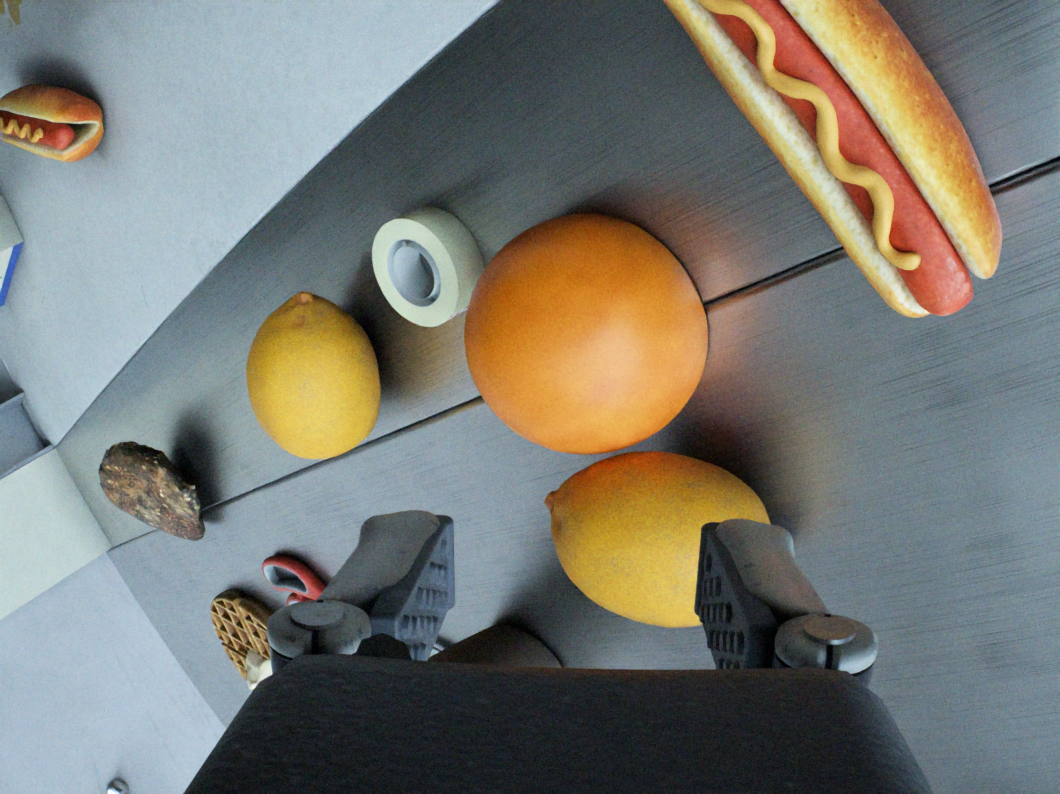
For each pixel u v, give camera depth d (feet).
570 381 1.039
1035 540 0.953
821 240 0.983
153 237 1.950
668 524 1.056
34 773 4.423
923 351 0.958
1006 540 0.981
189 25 1.526
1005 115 0.779
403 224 1.309
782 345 1.079
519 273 1.069
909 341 0.965
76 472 3.225
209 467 2.295
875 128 0.758
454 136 1.255
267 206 1.610
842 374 1.042
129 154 1.869
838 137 0.765
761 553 0.373
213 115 1.597
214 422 2.149
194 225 1.807
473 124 1.223
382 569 0.354
